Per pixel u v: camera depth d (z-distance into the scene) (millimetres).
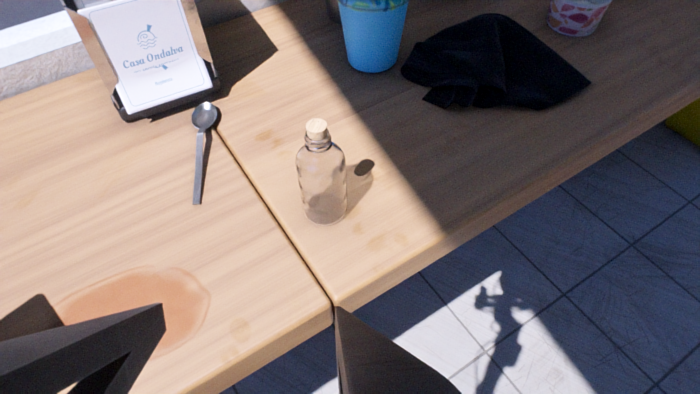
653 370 1209
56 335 107
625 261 1412
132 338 126
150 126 488
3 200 431
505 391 1189
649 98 494
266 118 490
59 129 489
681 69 523
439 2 624
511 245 1459
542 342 1265
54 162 460
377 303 1351
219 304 360
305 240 394
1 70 512
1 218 418
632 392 1177
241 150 462
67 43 535
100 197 430
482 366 1230
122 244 397
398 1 454
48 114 505
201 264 382
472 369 1226
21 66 520
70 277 378
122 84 454
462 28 540
